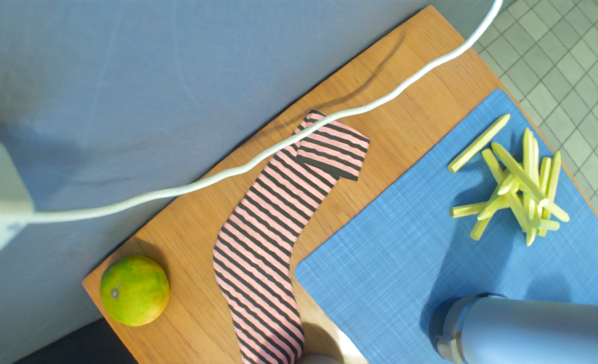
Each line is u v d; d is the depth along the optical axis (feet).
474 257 1.193
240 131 1.155
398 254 1.191
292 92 1.191
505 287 1.179
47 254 0.789
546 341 0.685
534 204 1.156
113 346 2.234
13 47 0.305
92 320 2.170
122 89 0.519
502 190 0.969
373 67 1.292
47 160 0.507
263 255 1.180
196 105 0.767
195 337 1.142
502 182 1.007
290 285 1.169
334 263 1.183
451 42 1.318
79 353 1.887
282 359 1.129
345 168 1.223
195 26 0.522
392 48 1.306
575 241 1.207
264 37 0.717
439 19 1.332
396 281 1.178
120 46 0.435
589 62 4.553
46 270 0.865
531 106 4.409
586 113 4.425
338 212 1.214
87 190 0.700
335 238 1.195
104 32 0.391
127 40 0.436
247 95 0.933
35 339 1.406
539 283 1.182
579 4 4.708
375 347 1.143
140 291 0.974
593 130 4.390
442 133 1.262
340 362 1.140
